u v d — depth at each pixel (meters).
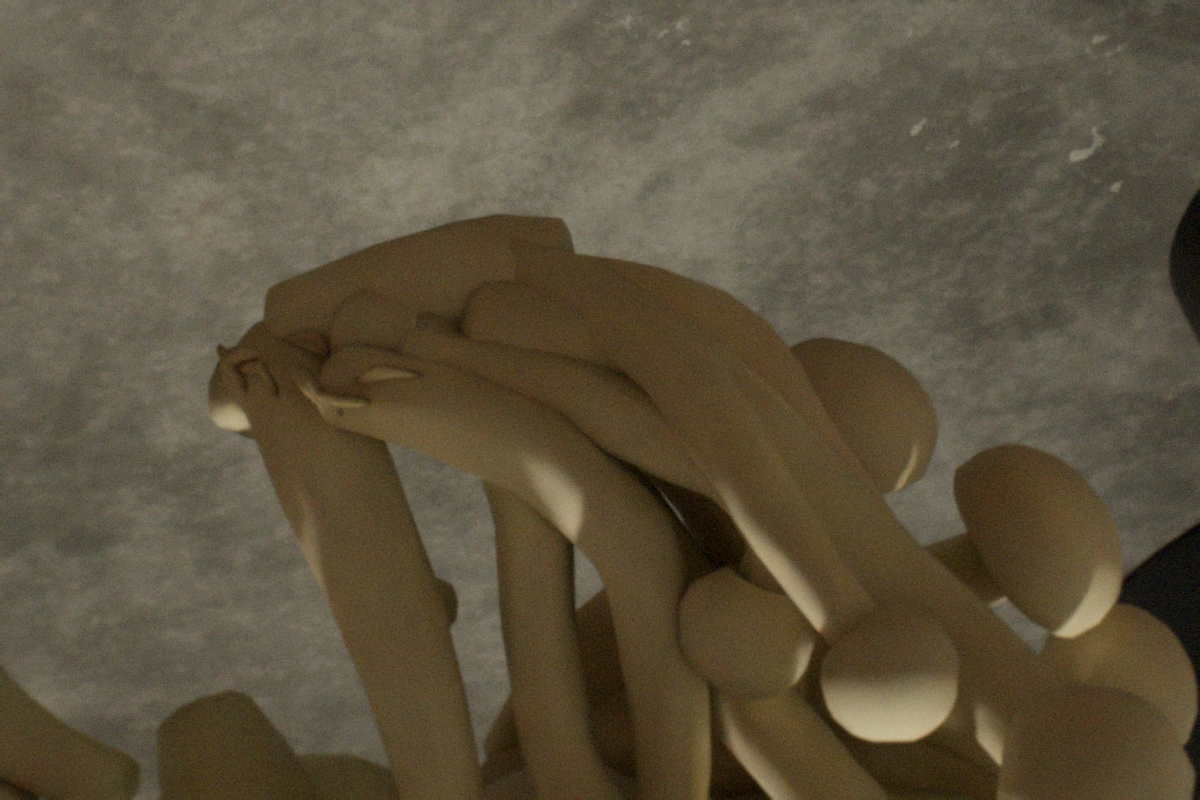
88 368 1.616
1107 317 1.836
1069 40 1.605
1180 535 2.082
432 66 1.490
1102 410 1.923
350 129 1.513
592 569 1.920
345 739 2.013
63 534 1.735
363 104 1.500
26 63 1.416
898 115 1.620
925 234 1.716
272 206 1.546
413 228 1.591
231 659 1.894
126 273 1.560
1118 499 2.020
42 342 1.588
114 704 1.900
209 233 1.551
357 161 1.535
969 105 1.629
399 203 1.571
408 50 1.476
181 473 1.717
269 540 1.797
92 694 1.884
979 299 1.784
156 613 1.828
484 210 1.594
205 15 1.420
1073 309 1.819
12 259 1.527
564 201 1.606
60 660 1.842
